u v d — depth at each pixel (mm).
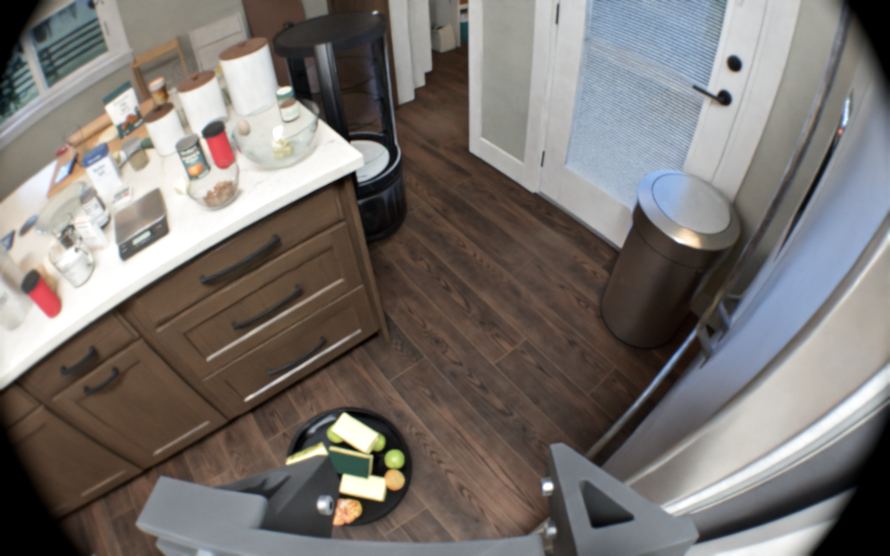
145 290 855
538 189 2309
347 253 1258
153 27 2310
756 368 244
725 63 1103
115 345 852
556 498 104
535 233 2121
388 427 1459
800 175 1041
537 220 2186
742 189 1283
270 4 2742
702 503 330
